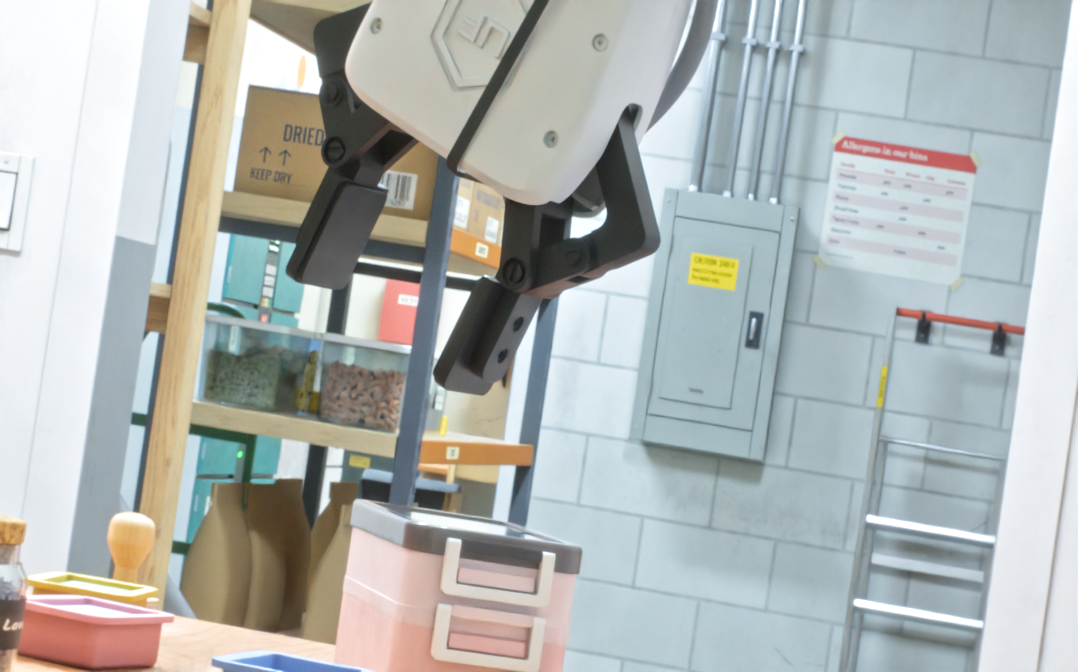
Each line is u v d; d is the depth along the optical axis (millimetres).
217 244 9369
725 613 8376
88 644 1717
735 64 8432
